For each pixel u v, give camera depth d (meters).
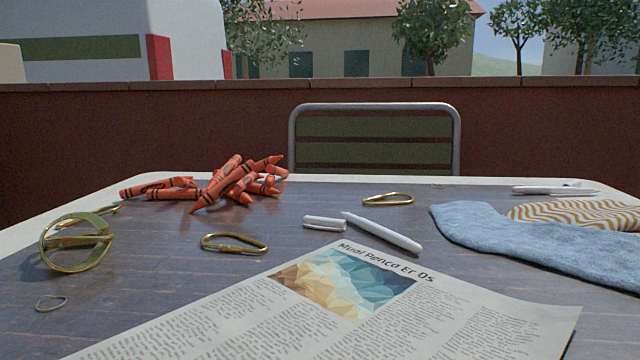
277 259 0.350
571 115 1.084
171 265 0.340
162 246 0.380
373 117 1.050
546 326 0.241
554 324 0.240
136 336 0.243
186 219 0.457
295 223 0.440
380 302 0.278
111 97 1.285
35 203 1.437
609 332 0.242
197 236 0.405
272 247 0.376
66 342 0.238
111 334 0.246
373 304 0.276
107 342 0.237
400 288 0.297
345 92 1.164
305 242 0.387
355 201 0.519
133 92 1.269
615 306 0.269
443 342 0.234
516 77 1.064
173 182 0.497
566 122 1.091
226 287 0.302
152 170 1.328
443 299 0.281
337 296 0.287
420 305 0.274
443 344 0.232
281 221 0.447
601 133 1.083
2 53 1.688
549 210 0.432
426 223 0.435
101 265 0.341
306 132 1.073
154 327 0.252
